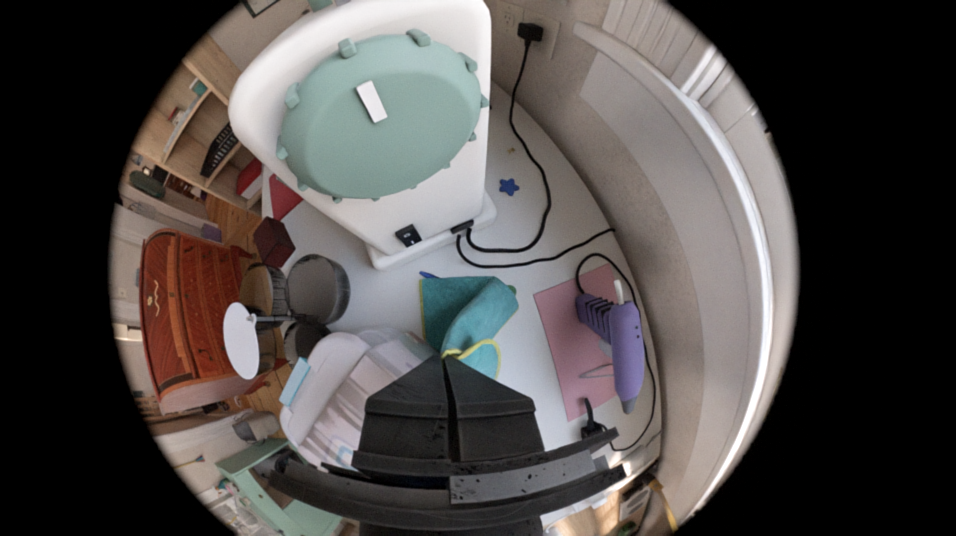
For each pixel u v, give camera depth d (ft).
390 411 0.172
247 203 2.520
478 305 0.688
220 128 1.363
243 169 2.264
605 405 0.806
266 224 0.908
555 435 0.807
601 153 0.837
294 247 1.031
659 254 0.737
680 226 0.517
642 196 0.715
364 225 0.500
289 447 2.864
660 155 0.470
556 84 0.792
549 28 0.481
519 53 0.821
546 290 0.920
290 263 1.038
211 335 1.717
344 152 0.183
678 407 0.634
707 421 0.302
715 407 0.280
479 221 0.836
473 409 0.183
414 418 0.174
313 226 1.059
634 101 0.428
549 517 0.658
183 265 1.529
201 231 3.403
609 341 0.639
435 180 0.456
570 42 0.483
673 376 0.725
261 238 0.897
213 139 1.396
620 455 0.717
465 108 0.194
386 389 0.214
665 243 0.676
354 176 0.226
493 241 0.975
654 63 0.214
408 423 0.168
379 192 0.282
